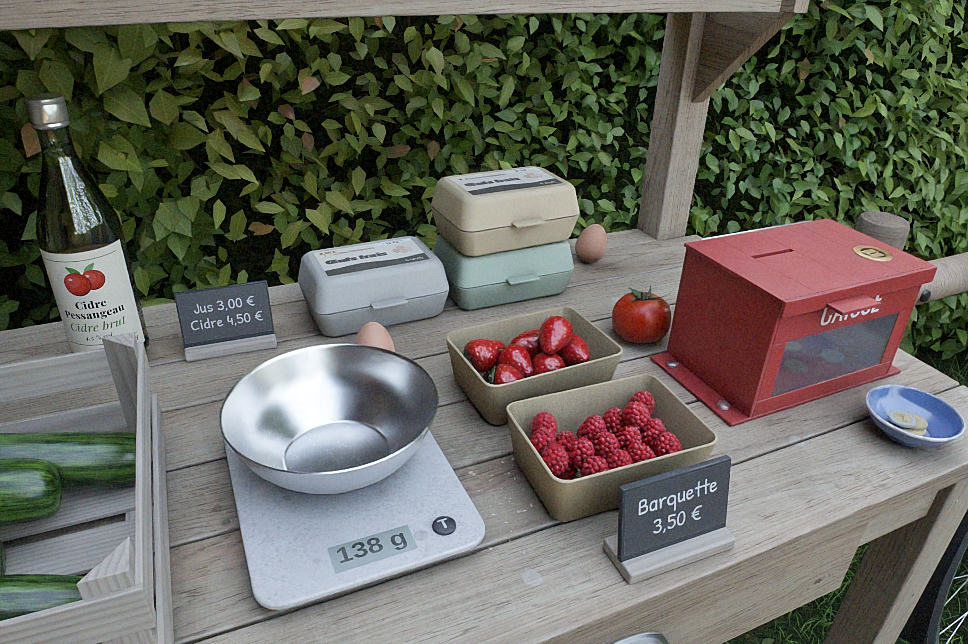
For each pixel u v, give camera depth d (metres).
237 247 1.192
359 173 1.150
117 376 0.565
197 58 0.987
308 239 1.127
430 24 1.186
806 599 0.621
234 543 0.507
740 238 0.701
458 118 1.160
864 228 1.070
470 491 0.563
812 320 0.619
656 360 0.736
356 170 1.148
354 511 0.515
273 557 0.475
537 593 0.476
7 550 0.480
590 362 0.638
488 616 0.459
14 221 1.090
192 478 0.566
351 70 1.078
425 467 0.560
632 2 0.678
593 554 0.508
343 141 1.114
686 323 0.711
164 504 0.506
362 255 0.790
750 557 0.510
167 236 1.041
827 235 0.716
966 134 1.699
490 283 0.811
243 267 1.209
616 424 0.575
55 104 0.588
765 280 0.615
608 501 0.533
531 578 0.487
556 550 0.510
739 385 0.655
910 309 0.682
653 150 1.010
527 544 0.515
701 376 0.704
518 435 0.555
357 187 1.146
